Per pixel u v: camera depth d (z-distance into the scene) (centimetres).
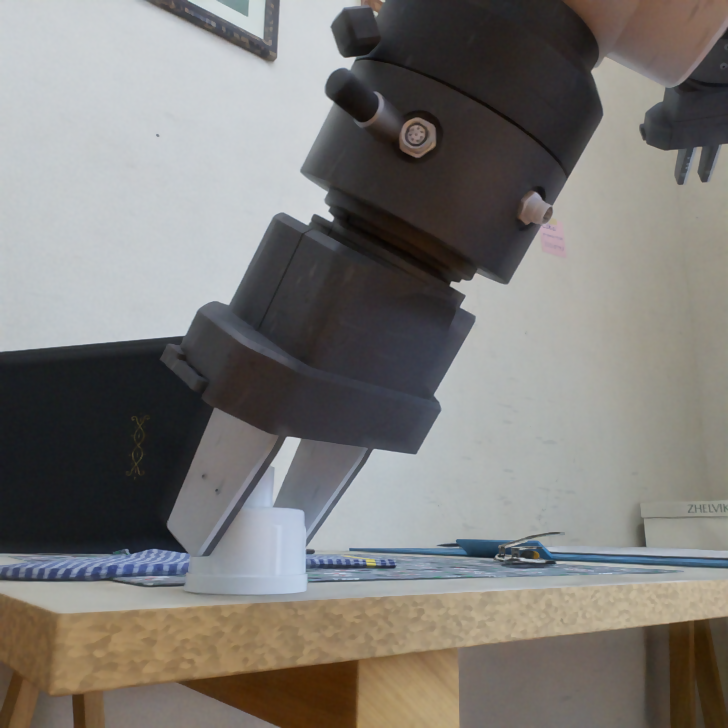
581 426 151.8
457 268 23.3
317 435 23.0
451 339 26.4
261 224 108.3
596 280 167.3
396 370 24.8
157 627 20.4
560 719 129.4
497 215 21.5
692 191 200.9
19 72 89.1
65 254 88.3
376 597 25.6
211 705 88.9
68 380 71.4
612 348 165.9
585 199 171.3
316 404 22.1
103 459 67.7
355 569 42.3
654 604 36.9
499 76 20.3
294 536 26.2
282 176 112.8
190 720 86.9
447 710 31.2
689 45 21.9
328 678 30.1
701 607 39.8
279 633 22.9
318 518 28.3
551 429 144.8
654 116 70.5
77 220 90.1
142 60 100.7
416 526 116.4
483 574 39.8
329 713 29.6
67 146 91.2
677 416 179.2
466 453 127.4
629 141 191.9
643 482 163.0
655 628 154.5
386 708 29.2
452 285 133.9
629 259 179.3
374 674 29.1
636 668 147.2
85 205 91.2
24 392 72.8
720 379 185.3
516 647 125.8
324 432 23.2
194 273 99.3
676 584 38.6
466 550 81.1
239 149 108.4
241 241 105.4
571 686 133.1
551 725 127.6
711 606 40.5
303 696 31.3
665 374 179.6
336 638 24.2
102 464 67.6
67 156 90.9
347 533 107.3
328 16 126.7
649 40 22.4
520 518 133.3
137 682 19.8
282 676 33.0
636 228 184.9
